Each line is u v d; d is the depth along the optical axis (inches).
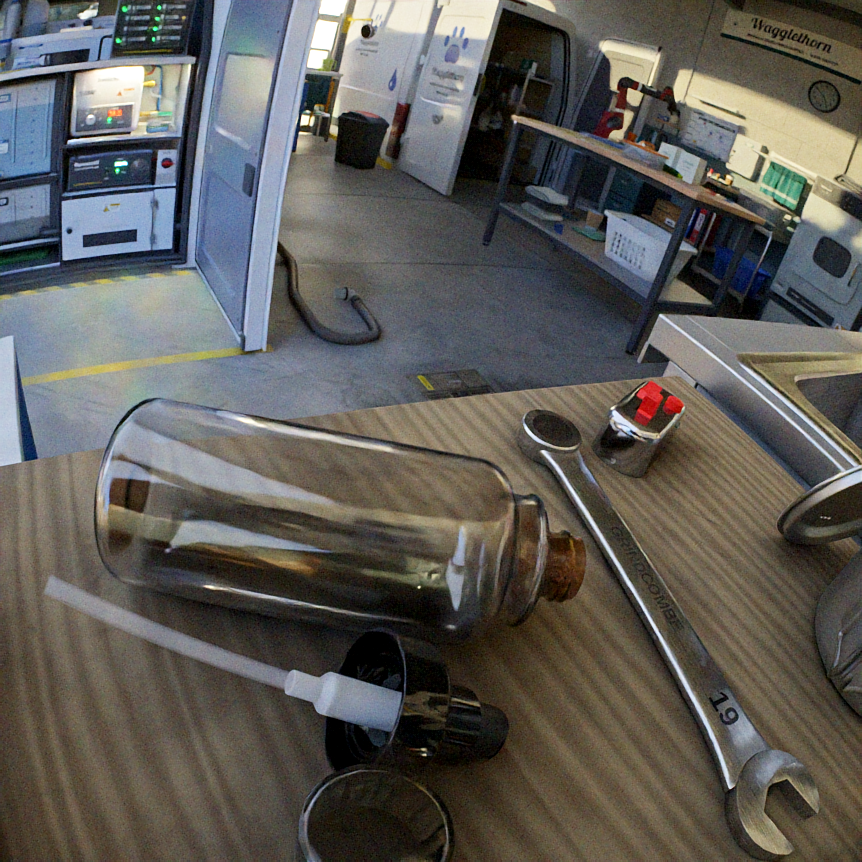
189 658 6.18
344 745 5.72
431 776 5.82
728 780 6.05
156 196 85.36
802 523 10.44
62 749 4.73
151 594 6.69
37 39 64.73
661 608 8.18
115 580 6.66
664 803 5.94
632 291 99.85
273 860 4.61
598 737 6.61
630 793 6.02
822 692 7.76
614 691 7.23
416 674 5.02
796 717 7.28
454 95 153.92
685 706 7.20
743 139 149.98
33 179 71.38
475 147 260.55
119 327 71.90
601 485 10.79
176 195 87.32
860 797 6.08
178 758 5.18
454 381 78.24
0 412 15.17
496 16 129.71
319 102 197.94
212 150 72.42
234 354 72.70
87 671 5.57
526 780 5.99
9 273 78.14
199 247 84.56
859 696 7.19
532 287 118.27
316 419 10.29
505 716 6.00
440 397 76.31
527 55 211.37
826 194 111.57
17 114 62.24
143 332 72.18
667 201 180.28
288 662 6.54
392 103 181.83
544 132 109.20
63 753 4.70
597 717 6.85
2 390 15.97
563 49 192.39
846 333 27.88
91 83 66.01
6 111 60.55
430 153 170.40
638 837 5.54
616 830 5.59
